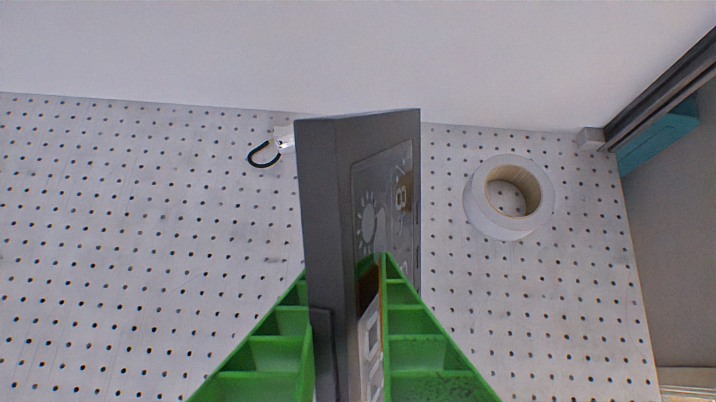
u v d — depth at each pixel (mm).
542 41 456
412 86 546
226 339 496
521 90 539
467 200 554
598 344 513
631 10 408
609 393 492
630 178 1449
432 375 123
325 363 144
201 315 505
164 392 471
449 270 541
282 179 580
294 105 605
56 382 469
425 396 130
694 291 1092
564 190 593
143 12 451
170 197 562
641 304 535
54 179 564
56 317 496
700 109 1169
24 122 596
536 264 549
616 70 491
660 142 1189
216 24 462
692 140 1182
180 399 473
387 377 123
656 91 506
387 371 125
